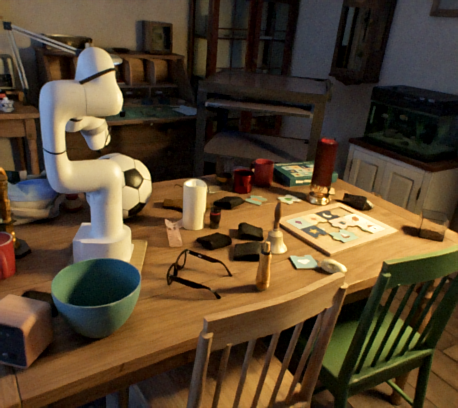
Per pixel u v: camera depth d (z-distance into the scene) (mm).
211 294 1148
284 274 1261
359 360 1399
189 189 1407
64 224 1439
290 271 1278
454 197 2610
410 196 2533
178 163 3366
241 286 1191
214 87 2329
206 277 1217
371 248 1444
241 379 1015
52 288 939
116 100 1032
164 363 1073
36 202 1393
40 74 2992
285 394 1254
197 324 1039
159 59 3287
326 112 3448
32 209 1385
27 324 860
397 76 2884
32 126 2670
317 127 2289
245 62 3459
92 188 1119
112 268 1050
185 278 1205
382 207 1762
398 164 2566
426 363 1503
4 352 888
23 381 865
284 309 939
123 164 1394
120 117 2720
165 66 3493
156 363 1059
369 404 1834
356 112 3201
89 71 1029
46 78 2858
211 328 863
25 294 1060
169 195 1715
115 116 2731
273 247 1360
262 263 1147
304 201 1760
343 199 1767
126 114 2800
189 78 3613
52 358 919
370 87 3069
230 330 889
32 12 2944
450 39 2575
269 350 1016
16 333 860
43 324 904
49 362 909
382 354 1433
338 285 1040
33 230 1390
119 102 1039
